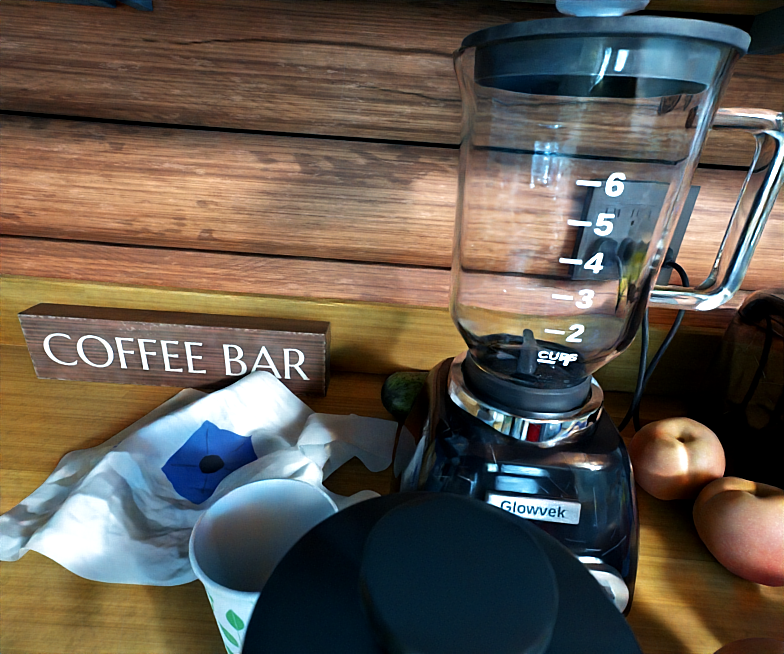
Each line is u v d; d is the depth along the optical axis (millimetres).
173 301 591
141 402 529
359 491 424
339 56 485
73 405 514
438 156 544
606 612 126
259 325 537
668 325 595
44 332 531
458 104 502
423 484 301
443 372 372
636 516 299
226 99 514
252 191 549
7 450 442
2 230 603
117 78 505
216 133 547
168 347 538
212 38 481
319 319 594
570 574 136
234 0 475
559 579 134
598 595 130
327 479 436
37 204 565
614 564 291
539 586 102
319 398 563
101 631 296
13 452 440
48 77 509
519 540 113
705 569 371
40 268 612
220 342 535
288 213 559
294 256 627
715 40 193
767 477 401
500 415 294
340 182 544
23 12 480
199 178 545
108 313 539
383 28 476
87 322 525
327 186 544
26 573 329
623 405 595
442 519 118
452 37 477
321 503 273
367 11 475
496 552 110
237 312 594
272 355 541
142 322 525
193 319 540
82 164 545
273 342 534
